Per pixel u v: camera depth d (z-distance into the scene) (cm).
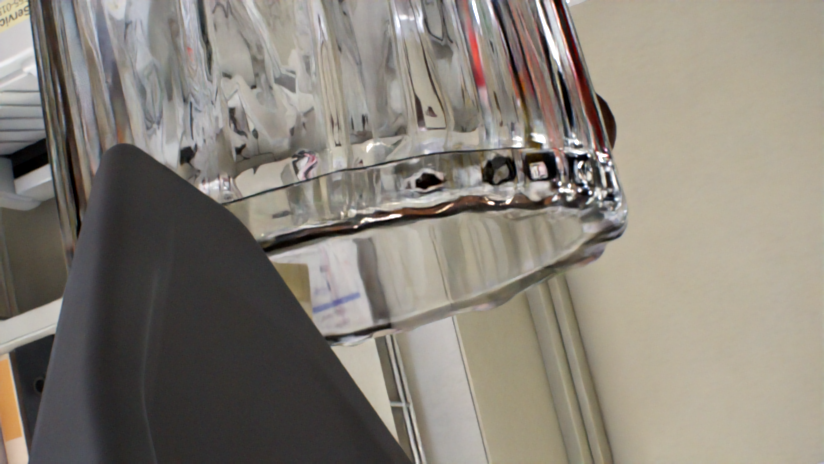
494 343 177.5
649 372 187.6
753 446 180.5
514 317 184.4
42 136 189.5
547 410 184.0
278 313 11.6
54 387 9.7
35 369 155.6
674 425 185.4
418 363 172.8
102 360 9.5
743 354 182.3
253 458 10.3
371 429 11.3
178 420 10.0
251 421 10.5
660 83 190.7
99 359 9.5
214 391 10.4
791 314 180.1
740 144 185.2
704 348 184.7
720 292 184.5
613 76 193.7
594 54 195.2
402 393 168.2
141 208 11.2
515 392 178.1
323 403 11.3
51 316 152.8
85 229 11.0
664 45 191.0
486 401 171.1
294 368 11.3
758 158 183.9
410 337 173.6
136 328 10.0
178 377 10.3
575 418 185.7
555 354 187.0
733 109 186.0
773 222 182.3
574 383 188.3
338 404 11.3
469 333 172.9
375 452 11.2
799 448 177.9
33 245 200.6
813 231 179.9
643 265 189.4
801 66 182.5
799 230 180.7
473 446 168.6
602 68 194.5
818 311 178.6
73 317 10.2
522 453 174.6
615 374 189.6
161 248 11.0
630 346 189.1
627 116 192.3
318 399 11.2
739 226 184.2
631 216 190.8
